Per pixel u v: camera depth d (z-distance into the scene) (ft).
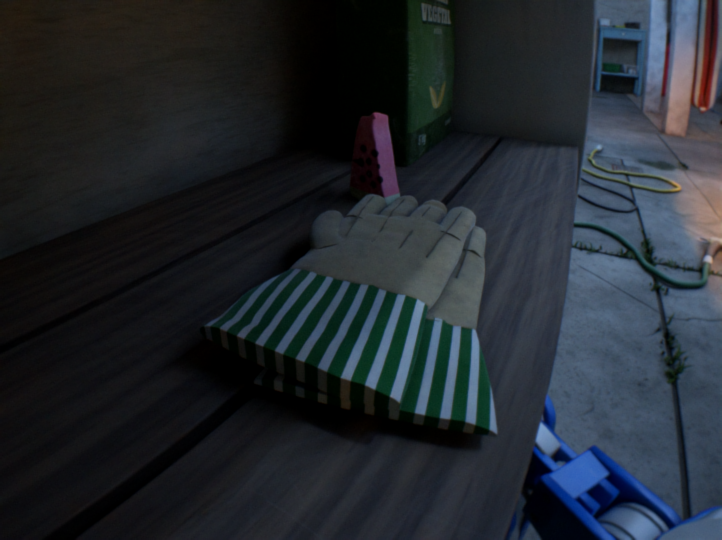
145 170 1.680
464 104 2.593
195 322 0.894
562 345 2.099
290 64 2.346
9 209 1.234
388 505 0.464
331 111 2.766
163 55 1.662
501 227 1.278
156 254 1.202
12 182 1.234
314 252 0.987
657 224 3.389
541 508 0.671
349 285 0.839
